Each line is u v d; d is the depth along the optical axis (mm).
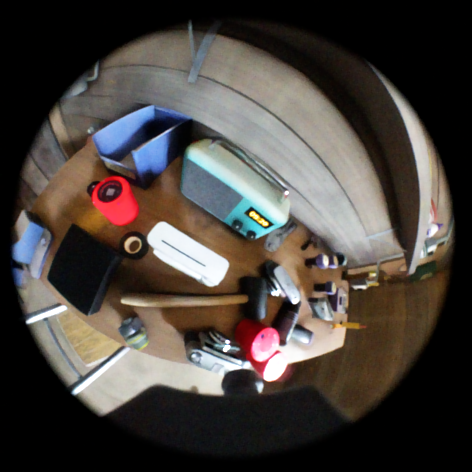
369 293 871
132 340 131
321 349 373
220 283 281
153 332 183
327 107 152
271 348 200
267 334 207
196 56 102
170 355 179
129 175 210
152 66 109
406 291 461
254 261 345
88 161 187
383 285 748
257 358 181
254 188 208
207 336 202
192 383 683
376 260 551
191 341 170
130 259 201
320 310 357
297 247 464
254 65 120
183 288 241
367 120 114
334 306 420
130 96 188
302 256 464
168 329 199
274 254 391
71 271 111
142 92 185
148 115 220
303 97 158
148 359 629
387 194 230
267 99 192
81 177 173
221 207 262
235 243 334
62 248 108
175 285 235
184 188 256
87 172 184
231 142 169
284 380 1037
